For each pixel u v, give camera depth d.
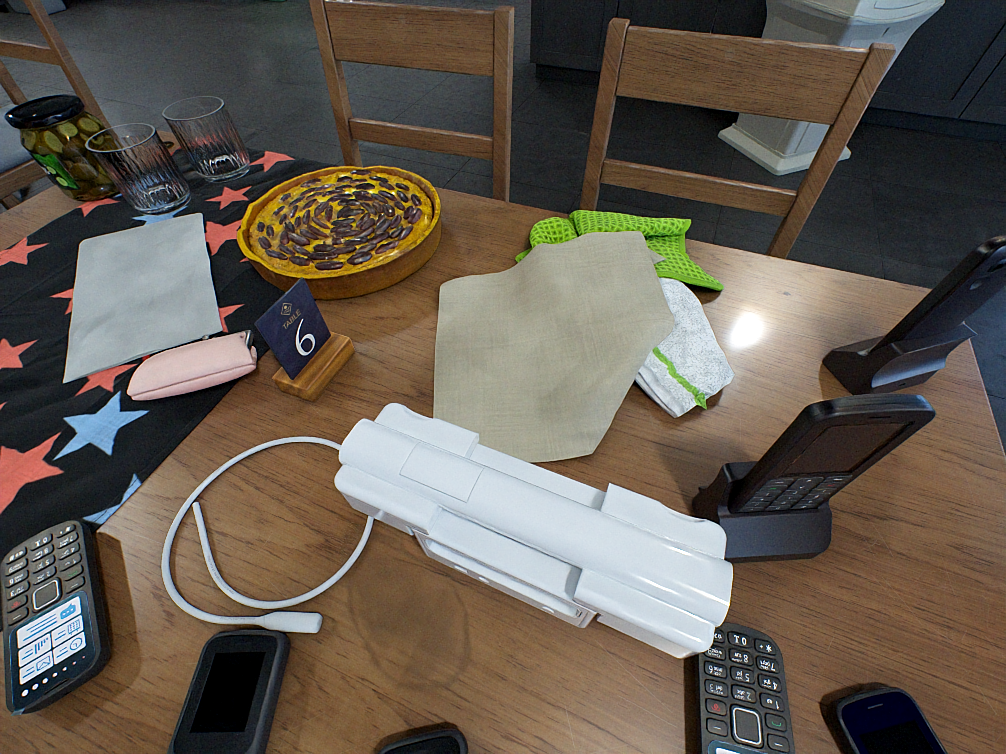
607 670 0.286
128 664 0.293
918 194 1.950
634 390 0.421
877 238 1.764
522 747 0.264
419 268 0.532
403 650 0.295
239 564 0.331
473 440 0.299
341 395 0.423
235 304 0.502
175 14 3.868
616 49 0.757
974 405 0.404
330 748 0.265
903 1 1.624
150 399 0.398
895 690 0.267
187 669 0.291
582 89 2.717
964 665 0.285
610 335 0.424
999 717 0.268
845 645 0.292
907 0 1.627
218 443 0.394
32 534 0.346
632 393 0.419
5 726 0.274
